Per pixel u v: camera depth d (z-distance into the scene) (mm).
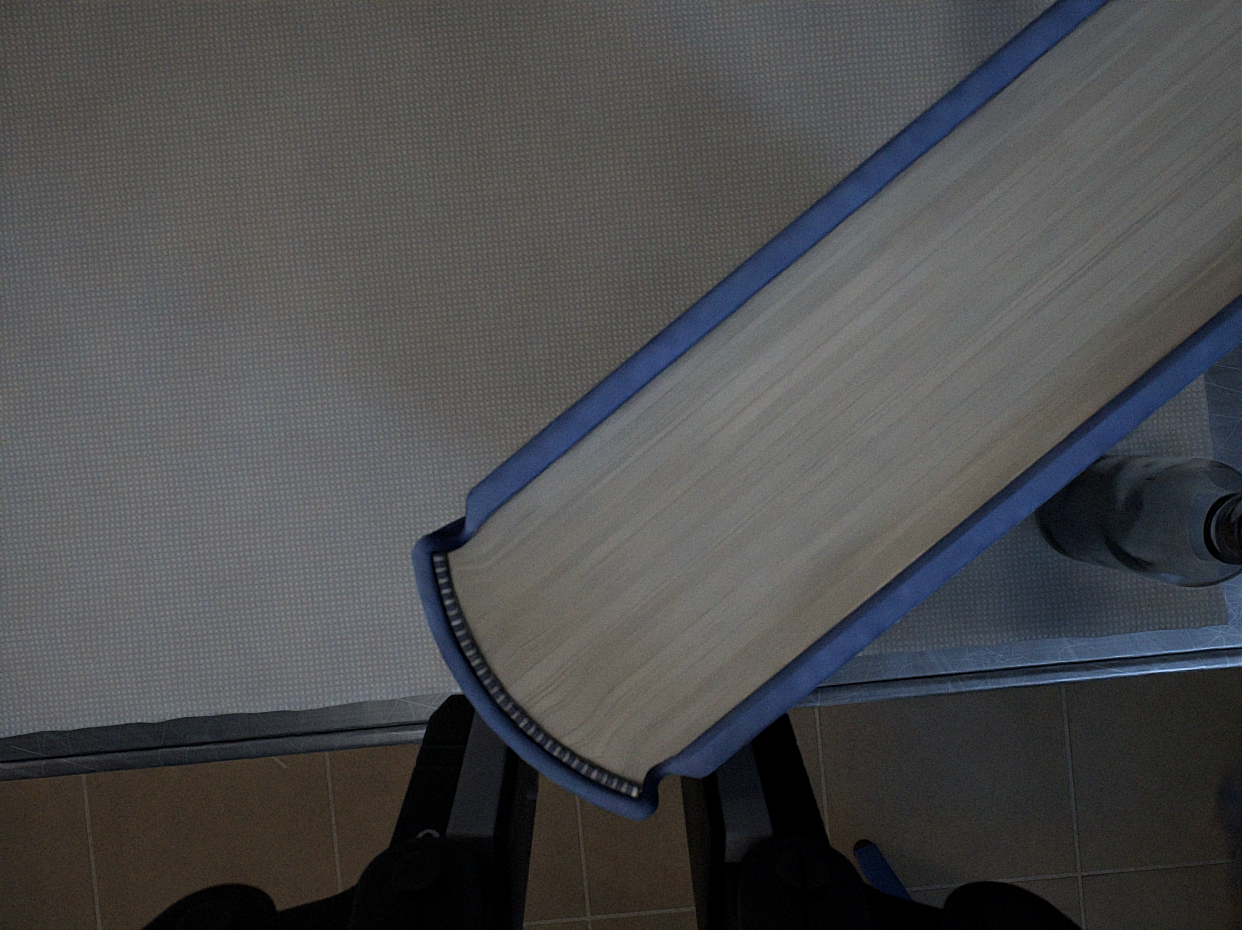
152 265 326
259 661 330
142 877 1175
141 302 326
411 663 329
